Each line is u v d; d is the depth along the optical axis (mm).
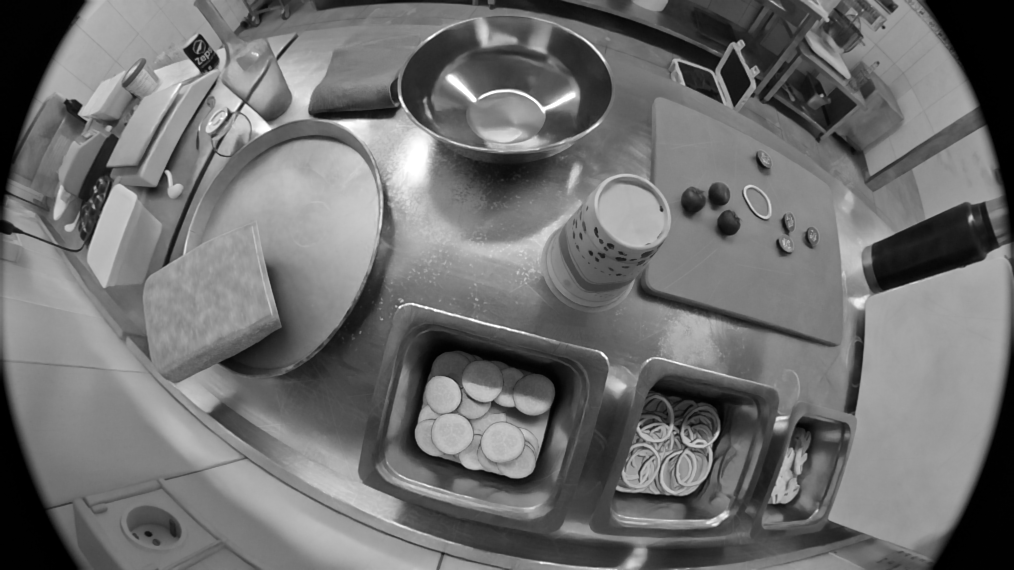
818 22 942
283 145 423
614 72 454
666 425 323
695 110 444
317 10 1704
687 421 327
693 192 363
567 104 406
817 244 384
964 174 893
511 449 301
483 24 367
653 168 403
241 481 243
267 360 360
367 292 380
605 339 372
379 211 368
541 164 414
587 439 257
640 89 448
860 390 332
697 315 378
